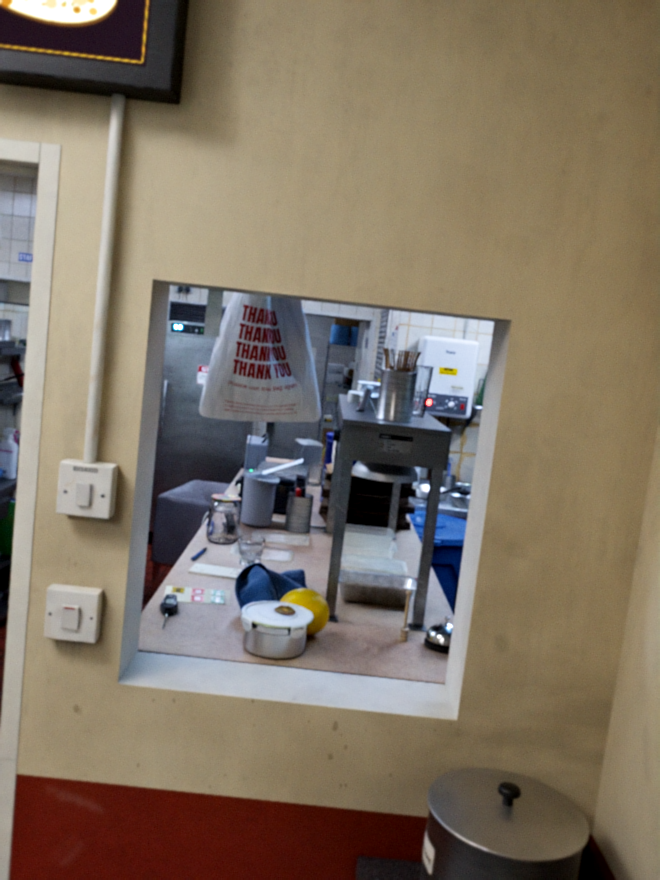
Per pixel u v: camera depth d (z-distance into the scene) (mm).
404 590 1977
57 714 1411
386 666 1615
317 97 1291
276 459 4149
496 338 1440
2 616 4511
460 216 1313
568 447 1357
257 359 1760
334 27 1279
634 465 1361
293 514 2634
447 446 1810
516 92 1291
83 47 1210
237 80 1288
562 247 1319
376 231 1316
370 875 1384
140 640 1606
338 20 1278
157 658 1529
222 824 1434
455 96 1291
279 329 1832
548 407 1349
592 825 1435
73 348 1337
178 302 6478
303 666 1569
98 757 1420
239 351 1761
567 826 1221
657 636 1265
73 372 1342
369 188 1308
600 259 1321
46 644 1396
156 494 6643
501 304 1329
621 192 1309
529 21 1278
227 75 1287
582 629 1393
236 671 1511
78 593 1357
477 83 1289
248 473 2714
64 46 1210
